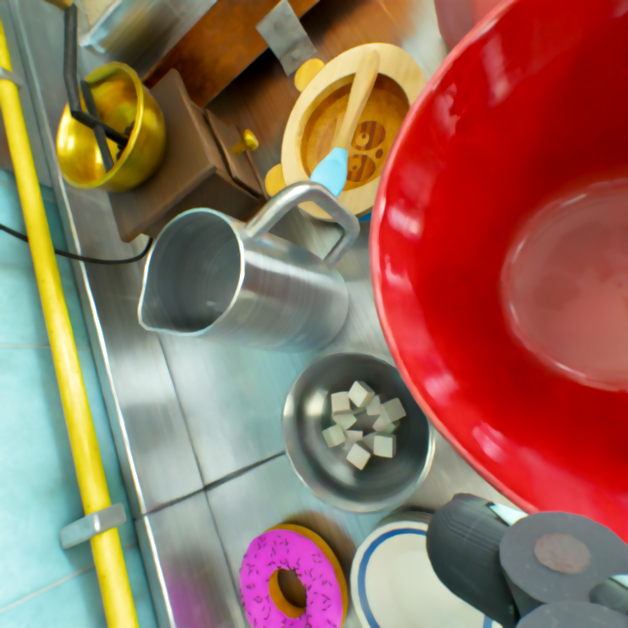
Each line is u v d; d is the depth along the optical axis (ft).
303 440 1.104
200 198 1.209
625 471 0.674
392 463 1.049
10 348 1.110
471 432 0.626
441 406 0.626
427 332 0.763
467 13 0.883
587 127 0.843
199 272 1.021
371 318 1.169
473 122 0.766
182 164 1.111
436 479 1.037
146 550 1.112
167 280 0.922
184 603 1.099
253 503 1.274
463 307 0.914
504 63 0.698
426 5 1.207
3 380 1.053
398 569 0.978
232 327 0.800
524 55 0.699
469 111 0.741
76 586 0.960
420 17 1.211
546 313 0.954
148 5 1.101
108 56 1.178
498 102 0.760
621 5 0.647
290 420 1.078
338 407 1.065
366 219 1.208
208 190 1.191
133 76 0.990
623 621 0.167
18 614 0.847
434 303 0.828
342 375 1.125
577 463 0.683
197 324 1.004
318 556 1.058
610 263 0.908
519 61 0.705
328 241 1.263
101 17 1.097
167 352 1.521
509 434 0.697
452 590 0.305
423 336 0.740
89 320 1.343
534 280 0.974
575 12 0.652
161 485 1.224
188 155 1.104
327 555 1.071
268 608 1.102
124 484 1.193
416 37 1.209
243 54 1.366
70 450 1.109
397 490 0.963
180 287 0.963
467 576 0.286
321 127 1.209
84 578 0.983
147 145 1.015
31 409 1.076
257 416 1.306
